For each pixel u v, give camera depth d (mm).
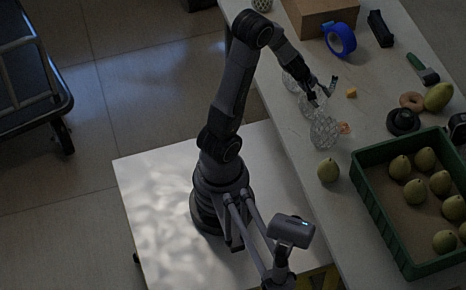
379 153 2068
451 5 3756
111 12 3738
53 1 3804
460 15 3708
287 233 1393
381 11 2531
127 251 2870
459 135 2111
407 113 2160
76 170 3116
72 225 2945
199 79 3435
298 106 2260
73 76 3460
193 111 3314
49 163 3141
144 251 2081
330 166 2022
